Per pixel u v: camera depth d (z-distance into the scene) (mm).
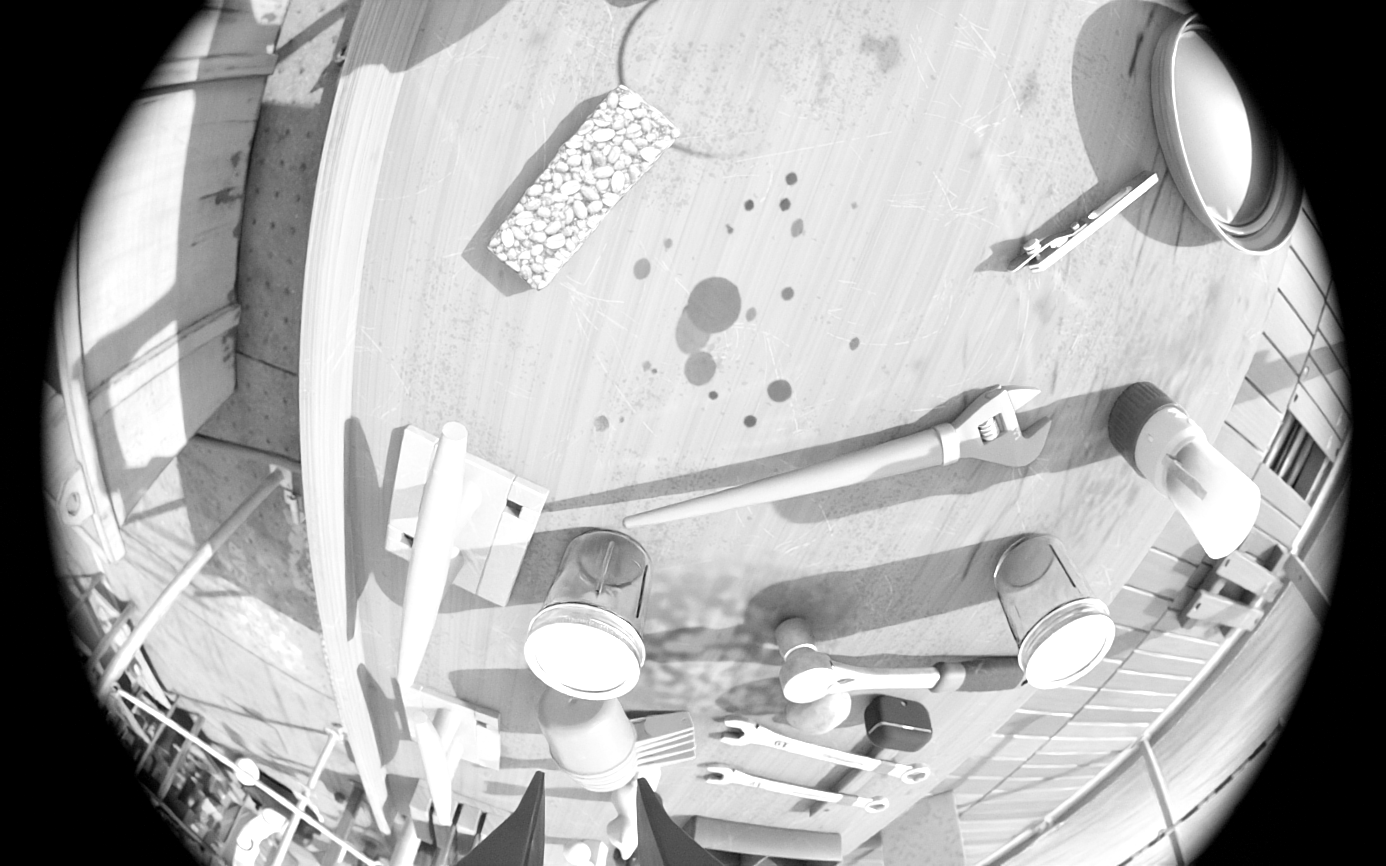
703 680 487
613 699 458
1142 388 329
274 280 1167
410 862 741
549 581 446
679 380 364
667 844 140
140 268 698
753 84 281
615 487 402
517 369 367
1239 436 1167
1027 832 2248
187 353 919
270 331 1231
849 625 447
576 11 263
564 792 612
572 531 422
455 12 261
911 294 328
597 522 416
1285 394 1081
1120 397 340
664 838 143
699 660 475
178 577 958
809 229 316
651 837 148
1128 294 309
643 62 278
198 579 1759
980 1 239
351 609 471
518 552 422
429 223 325
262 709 2193
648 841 151
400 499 410
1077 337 328
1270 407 1109
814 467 358
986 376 347
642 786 174
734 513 405
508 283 341
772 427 374
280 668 1940
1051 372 341
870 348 345
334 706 2003
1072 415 353
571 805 628
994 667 433
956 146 285
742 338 349
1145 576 1405
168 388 902
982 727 513
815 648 422
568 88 286
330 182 265
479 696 530
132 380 742
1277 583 1309
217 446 1240
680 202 315
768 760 544
